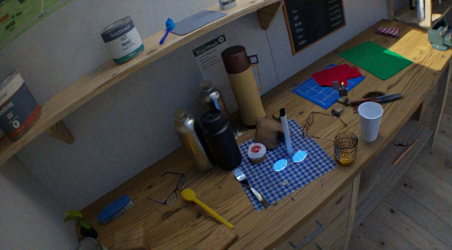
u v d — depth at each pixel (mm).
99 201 1027
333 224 996
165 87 1015
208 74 1088
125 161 1050
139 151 1067
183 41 765
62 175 916
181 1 901
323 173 832
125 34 712
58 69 768
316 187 803
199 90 1099
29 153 807
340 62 1300
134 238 770
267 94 1266
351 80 1153
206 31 788
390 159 1546
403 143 1596
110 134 969
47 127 643
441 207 1287
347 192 920
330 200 787
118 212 953
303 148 943
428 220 1272
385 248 1276
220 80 1130
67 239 810
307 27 1245
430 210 1315
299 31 1230
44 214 758
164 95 1026
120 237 783
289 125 1058
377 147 834
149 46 800
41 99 770
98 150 967
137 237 771
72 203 984
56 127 743
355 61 1261
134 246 747
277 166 889
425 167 1567
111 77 699
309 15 1220
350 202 996
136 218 908
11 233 502
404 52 1205
